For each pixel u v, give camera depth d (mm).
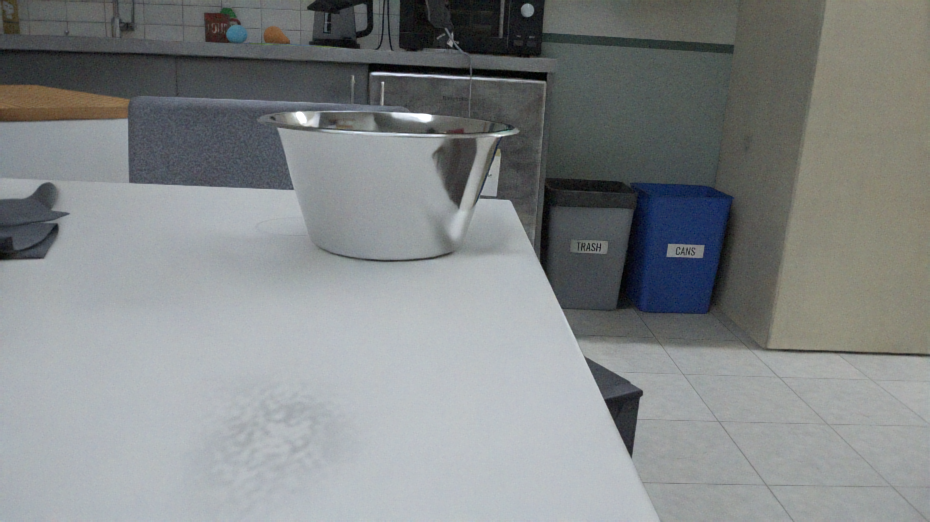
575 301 2738
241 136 1131
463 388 329
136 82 2230
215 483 245
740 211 2691
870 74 2181
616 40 2792
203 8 2713
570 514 239
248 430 282
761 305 2482
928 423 1952
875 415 1987
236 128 1129
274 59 2242
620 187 2857
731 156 2796
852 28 2142
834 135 2229
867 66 2174
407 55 2191
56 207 647
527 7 2313
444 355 365
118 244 536
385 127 640
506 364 358
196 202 698
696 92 2852
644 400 2017
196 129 1123
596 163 2919
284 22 2735
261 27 2737
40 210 584
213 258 513
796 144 2277
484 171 537
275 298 436
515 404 316
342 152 483
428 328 401
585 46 2795
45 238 537
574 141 2893
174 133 1120
